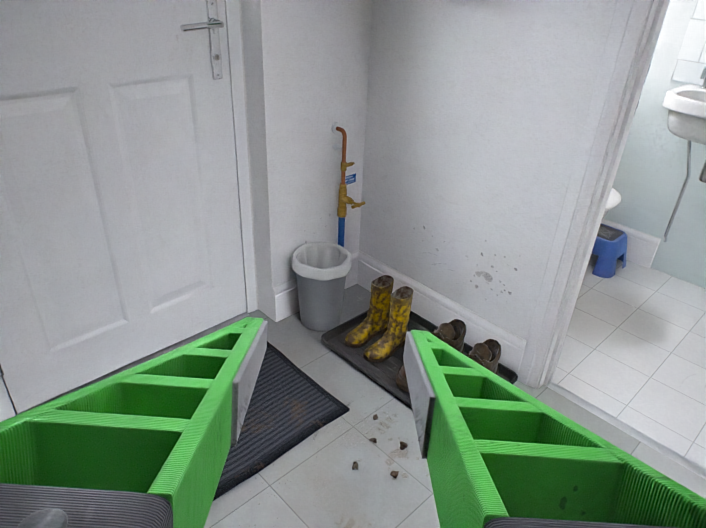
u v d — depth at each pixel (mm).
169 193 1624
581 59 1330
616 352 1953
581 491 75
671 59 2177
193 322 1889
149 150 1526
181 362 99
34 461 73
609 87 1292
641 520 72
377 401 1688
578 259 1527
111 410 85
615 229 2479
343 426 1593
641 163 2391
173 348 1861
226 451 89
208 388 86
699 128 1904
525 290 1679
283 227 1869
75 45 1290
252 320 122
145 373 90
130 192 1539
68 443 72
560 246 1524
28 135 1298
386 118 1865
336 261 1990
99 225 1517
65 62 1289
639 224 2484
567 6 1313
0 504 55
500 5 1435
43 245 1427
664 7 1204
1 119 1246
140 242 1627
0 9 1162
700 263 2350
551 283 1586
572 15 1312
